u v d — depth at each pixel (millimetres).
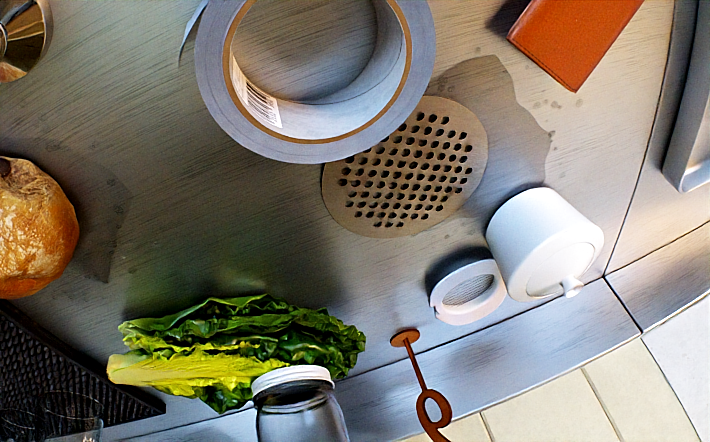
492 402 440
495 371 464
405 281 383
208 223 275
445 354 496
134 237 266
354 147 207
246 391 355
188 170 241
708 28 221
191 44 187
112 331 333
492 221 340
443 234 347
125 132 211
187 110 213
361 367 496
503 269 322
